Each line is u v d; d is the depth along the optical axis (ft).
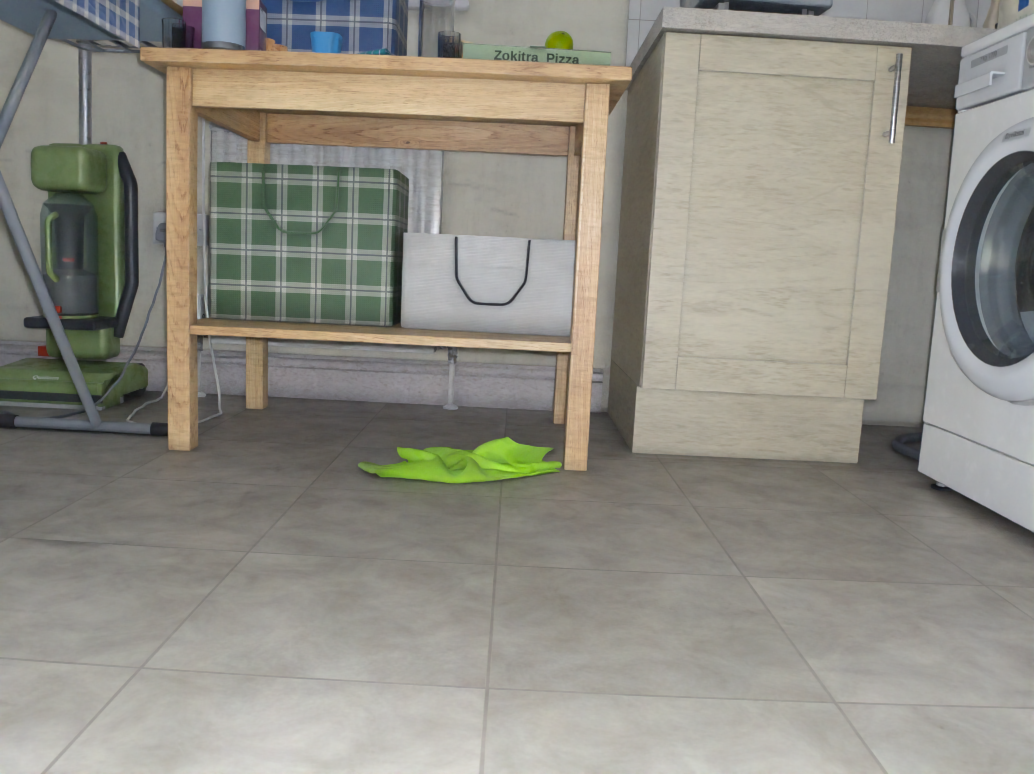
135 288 7.221
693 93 5.463
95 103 7.338
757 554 3.941
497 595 3.310
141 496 4.378
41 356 7.616
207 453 5.389
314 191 5.733
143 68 7.291
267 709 2.385
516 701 2.505
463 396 7.633
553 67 4.940
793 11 5.669
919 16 7.135
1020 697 2.638
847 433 5.994
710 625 3.116
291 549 3.710
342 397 7.645
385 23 6.003
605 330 7.592
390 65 4.947
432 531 4.059
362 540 3.878
